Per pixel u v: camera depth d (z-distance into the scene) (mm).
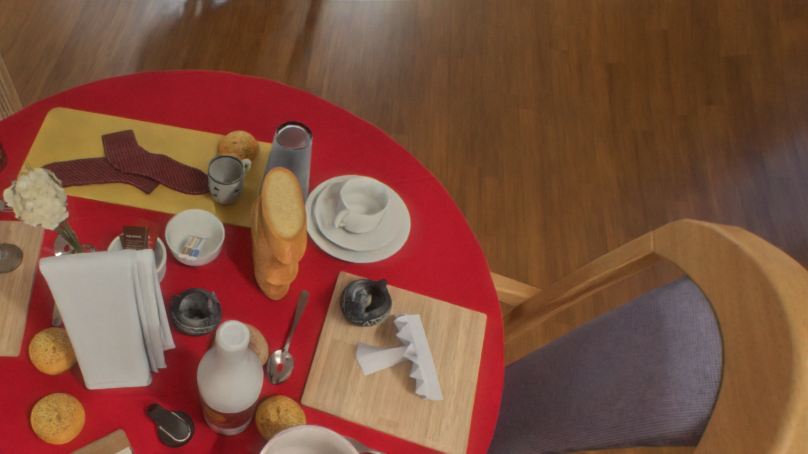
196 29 2263
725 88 2191
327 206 920
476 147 2038
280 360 811
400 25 2329
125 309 656
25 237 873
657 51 2289
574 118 2127
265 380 797
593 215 1920
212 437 757
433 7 2392
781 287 638
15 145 971
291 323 840
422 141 2039
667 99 2176
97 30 2236
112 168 948
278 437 635
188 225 883
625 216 1924
